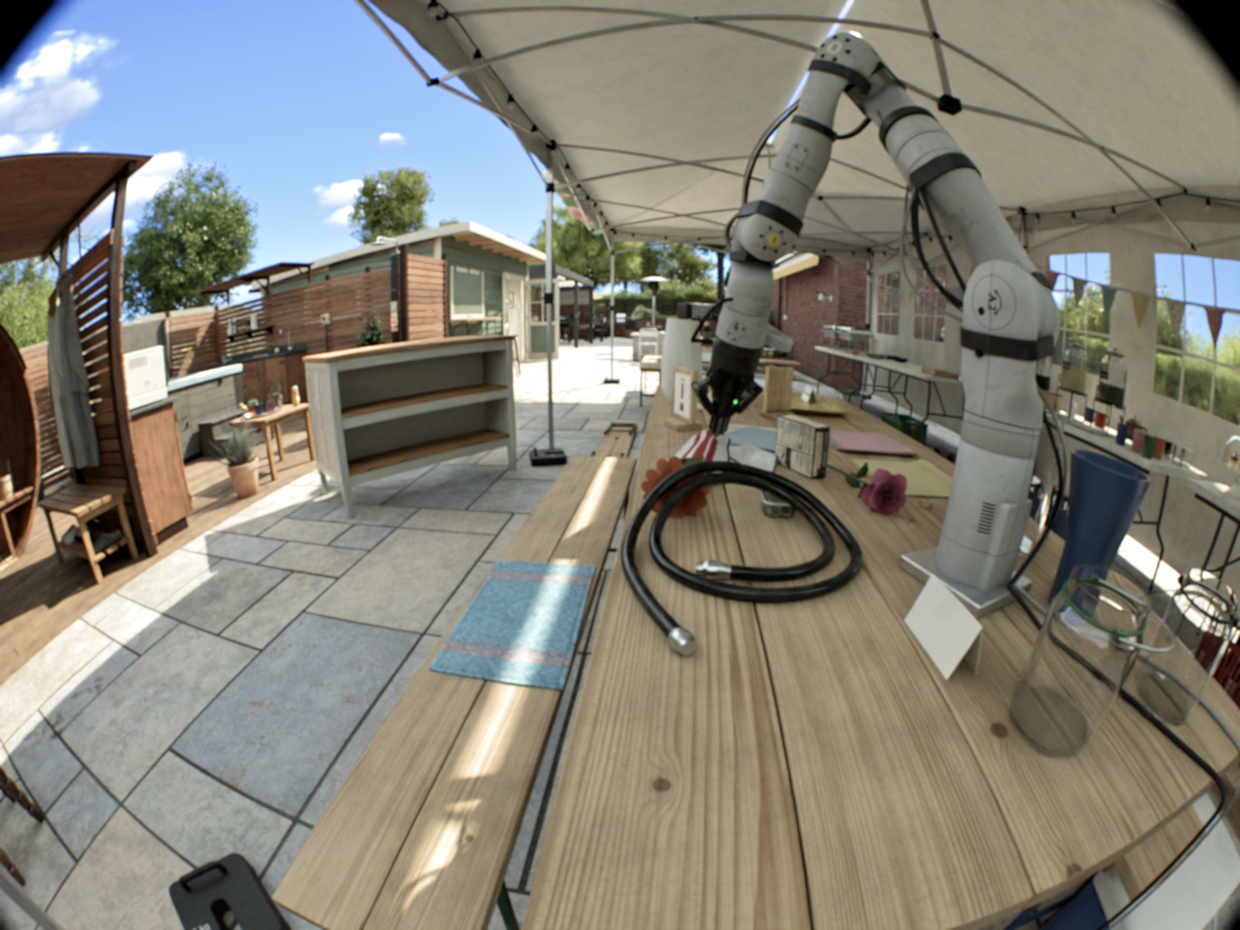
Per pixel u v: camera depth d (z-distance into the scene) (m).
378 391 2.754
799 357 10.462
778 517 0.640
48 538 1.946
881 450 0.965
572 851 0.214
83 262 1.307
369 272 5.611
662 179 4.804
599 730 0.303
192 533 2.258
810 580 0.485
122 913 0.333
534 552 1.194
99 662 1.080
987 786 0.215
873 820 0.216
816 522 0.578
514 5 1.289
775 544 0.566
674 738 0.296
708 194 5.601
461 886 0.408
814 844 0.208
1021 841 0.166
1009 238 0.354
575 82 2.179
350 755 1.058
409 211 42.655
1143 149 0.887
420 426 3.037
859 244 6.345
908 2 1.258
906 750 0.262
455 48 1.460
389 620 1.668
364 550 2.188
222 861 0.595
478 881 0.417
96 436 1.787
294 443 4.322
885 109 0.435
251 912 0.511
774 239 0.574
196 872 0.511
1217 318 0.889
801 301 10.039
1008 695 0.288
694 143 3.806
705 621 0.423
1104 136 1.098
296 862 0.383
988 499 0.394
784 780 0.256
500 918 0.697
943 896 0.154
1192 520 1.314
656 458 0.900
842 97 2.725
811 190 0.550
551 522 1.366
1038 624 0.354
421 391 2.977
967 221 0.381
